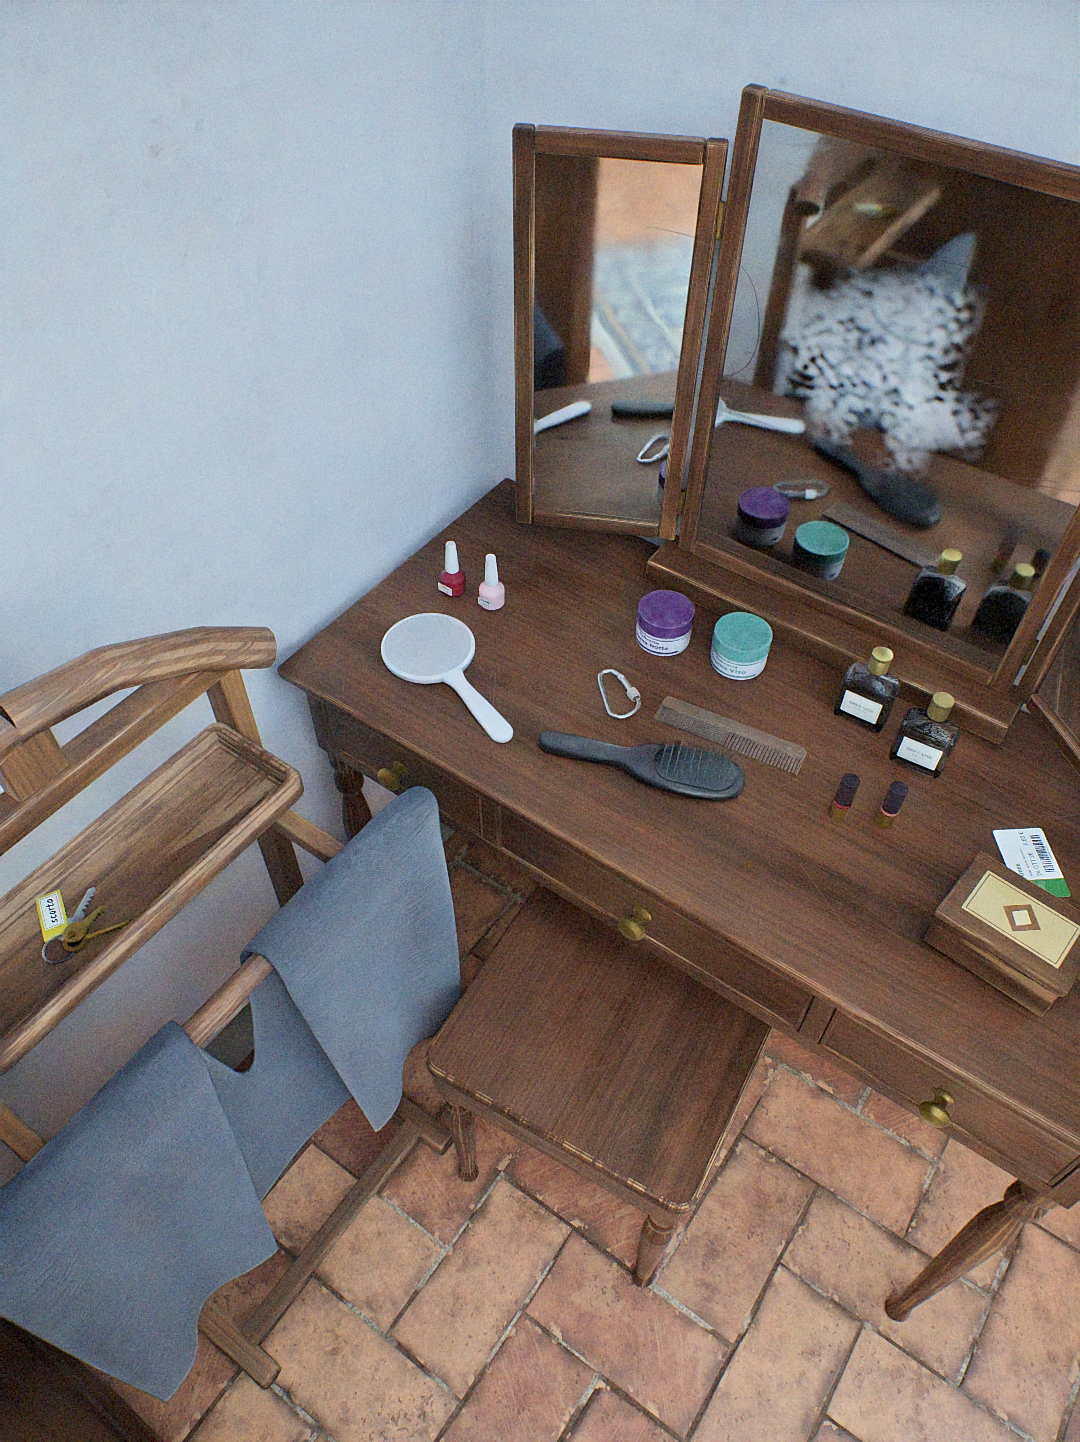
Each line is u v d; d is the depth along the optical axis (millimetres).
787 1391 1459
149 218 906
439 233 1223
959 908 1000
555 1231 1588
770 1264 1561
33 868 1146
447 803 1295
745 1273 1553
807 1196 1623
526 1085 1263
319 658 1299
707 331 1206
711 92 1034
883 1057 1072
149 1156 951
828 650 1279
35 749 839
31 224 823
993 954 990
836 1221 1601
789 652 1313
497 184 1249
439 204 1201
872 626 1274
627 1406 1446
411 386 1309
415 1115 1653
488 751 1207
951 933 1013
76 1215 897
